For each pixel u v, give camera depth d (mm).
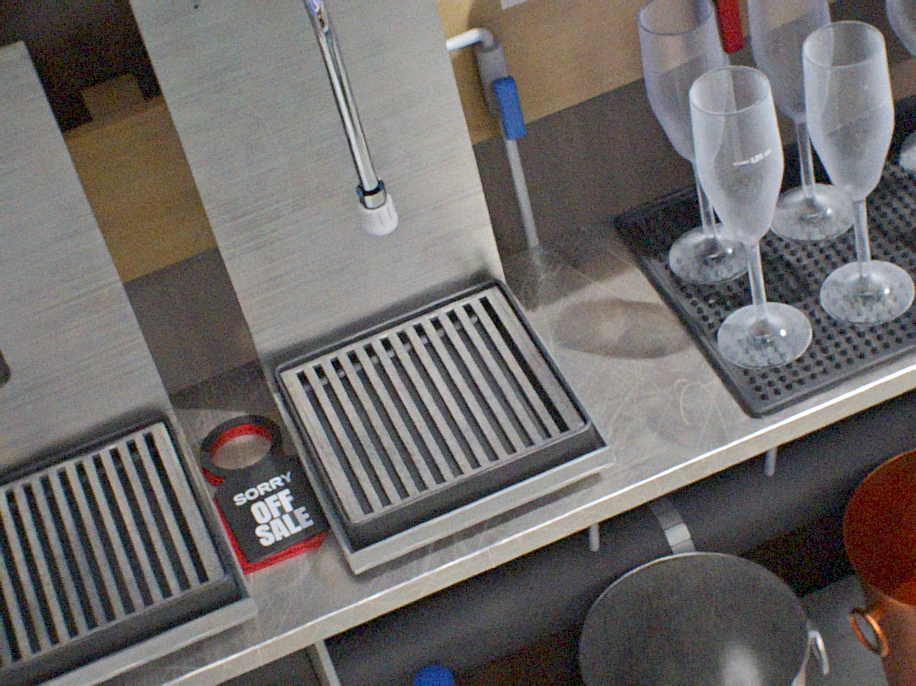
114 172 1548
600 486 1480
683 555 1877
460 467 1453
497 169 1761
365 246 1532
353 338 1566
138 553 1454
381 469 1466
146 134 1538
